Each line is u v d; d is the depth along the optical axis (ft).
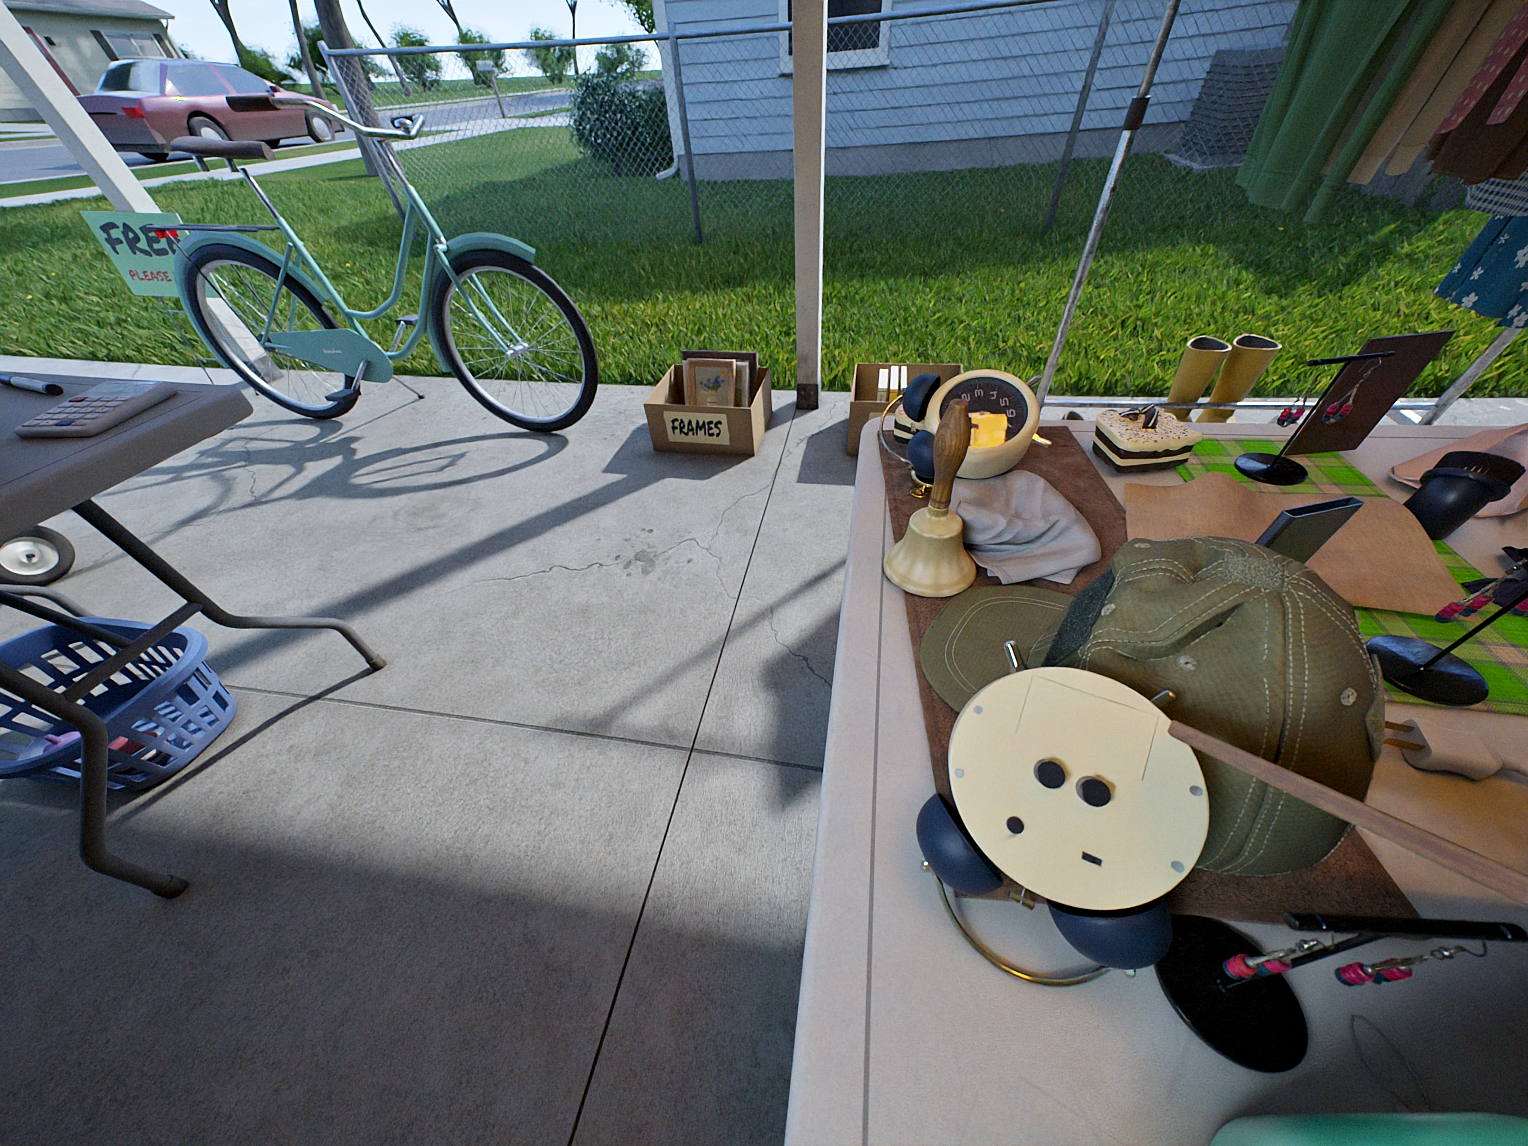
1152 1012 0.877
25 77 6.729
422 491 6.556
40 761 3.314
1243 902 0.966
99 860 3.038
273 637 4.913
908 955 0.941
